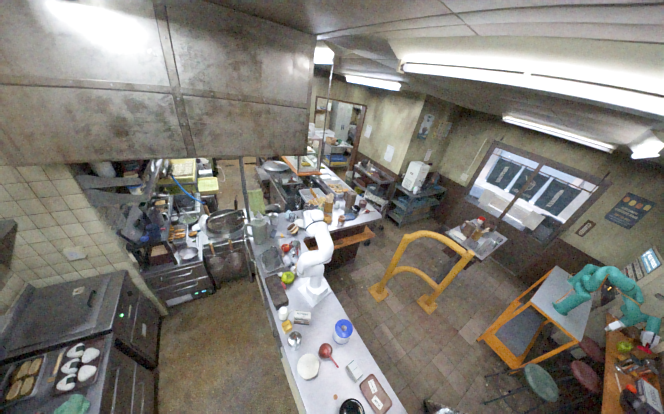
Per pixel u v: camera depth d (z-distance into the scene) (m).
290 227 1.685
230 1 0.625
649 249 1.832
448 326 2.306
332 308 1.246
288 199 2.553
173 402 1.289
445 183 4.193
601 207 2.340
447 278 2.148
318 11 0.581
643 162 1.965
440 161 4.172
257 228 1.466
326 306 1.249
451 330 2.268
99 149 0.718
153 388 1.233
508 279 3.259
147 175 1.299
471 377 1.861
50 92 0.556
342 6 0.507
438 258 3.364
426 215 4.324
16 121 0.538
